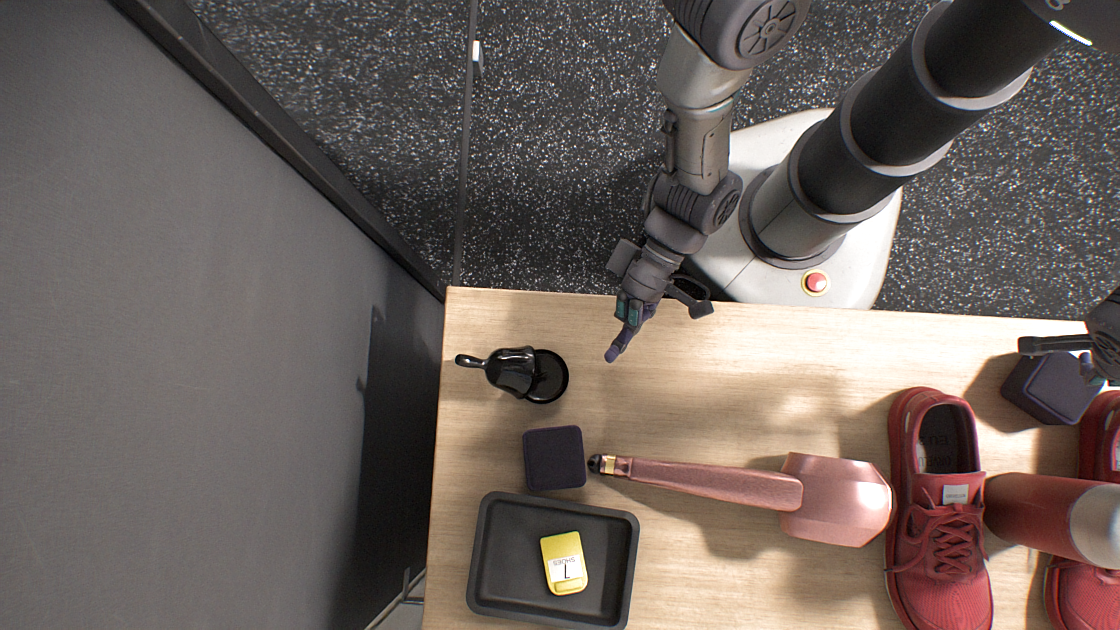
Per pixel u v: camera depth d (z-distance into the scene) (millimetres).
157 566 622
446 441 1104
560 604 1083
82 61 497
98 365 530
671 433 1099
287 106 771
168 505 633
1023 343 818
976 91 1024
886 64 1155
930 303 2109
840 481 985
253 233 761
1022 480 1022
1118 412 1026
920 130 1136
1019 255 2114
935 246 2119
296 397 904
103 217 526
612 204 2140
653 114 2154
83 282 509
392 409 1385
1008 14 878
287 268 853
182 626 670
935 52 1021
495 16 2179
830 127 1337
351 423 1134
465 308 1115
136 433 580
